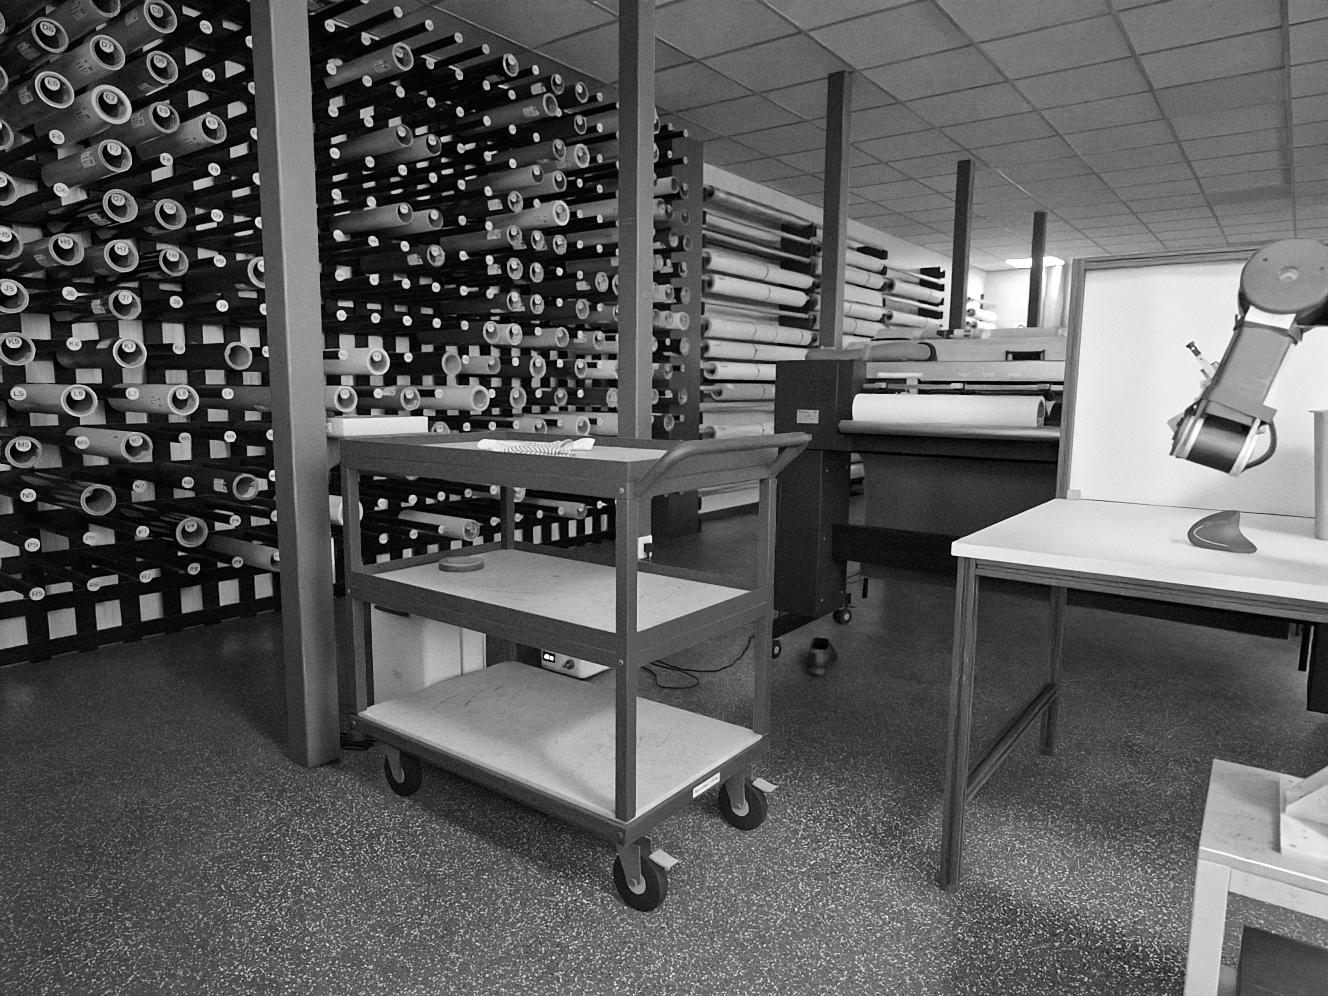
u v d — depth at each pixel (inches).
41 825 78.24
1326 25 150.09
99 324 125.89
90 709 105.96
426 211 144.22
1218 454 42.31
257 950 61.33
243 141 121.39
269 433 125.17
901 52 164.08
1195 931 42.25
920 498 131.42
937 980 58.94
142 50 126.95
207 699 109.70
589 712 84.04
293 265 83.61
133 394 110.14
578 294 190.02
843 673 122.21
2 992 56.86
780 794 85.66
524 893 68.53
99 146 104.49
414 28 142.06
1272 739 100.50
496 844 75.80
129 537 131.50
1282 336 41.58
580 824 65.76
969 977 59.27
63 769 89.55
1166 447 87.29
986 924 65.17
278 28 80.36
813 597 131.47
